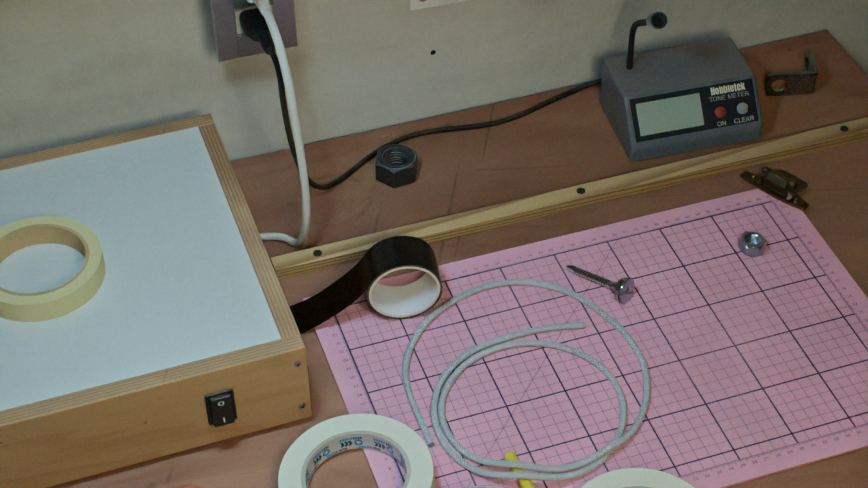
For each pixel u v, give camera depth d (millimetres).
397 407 1332
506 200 1515
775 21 1684
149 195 1392
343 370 1361
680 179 1526
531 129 1588
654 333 1389
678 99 1540
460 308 1412
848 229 1485
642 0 1607
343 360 1369
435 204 1512
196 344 1269
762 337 1385
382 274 1361
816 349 1375
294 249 1470
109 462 1277
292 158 1559
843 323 1397
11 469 1246
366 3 1501
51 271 1328
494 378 1354
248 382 1270
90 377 1245
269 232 1486
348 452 1304
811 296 1420
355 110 1580
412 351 1376
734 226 1484
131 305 1299
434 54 1566
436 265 1385
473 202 1514
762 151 1545
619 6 1602
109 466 1280
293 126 1354
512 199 1516
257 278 1320
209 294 1307
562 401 1336
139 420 1257
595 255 1458
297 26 1493
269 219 1499
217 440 1302
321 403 1340
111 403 1235
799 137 1559
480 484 1276
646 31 1635
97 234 1358
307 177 1389
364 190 1526
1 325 1285
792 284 1430
